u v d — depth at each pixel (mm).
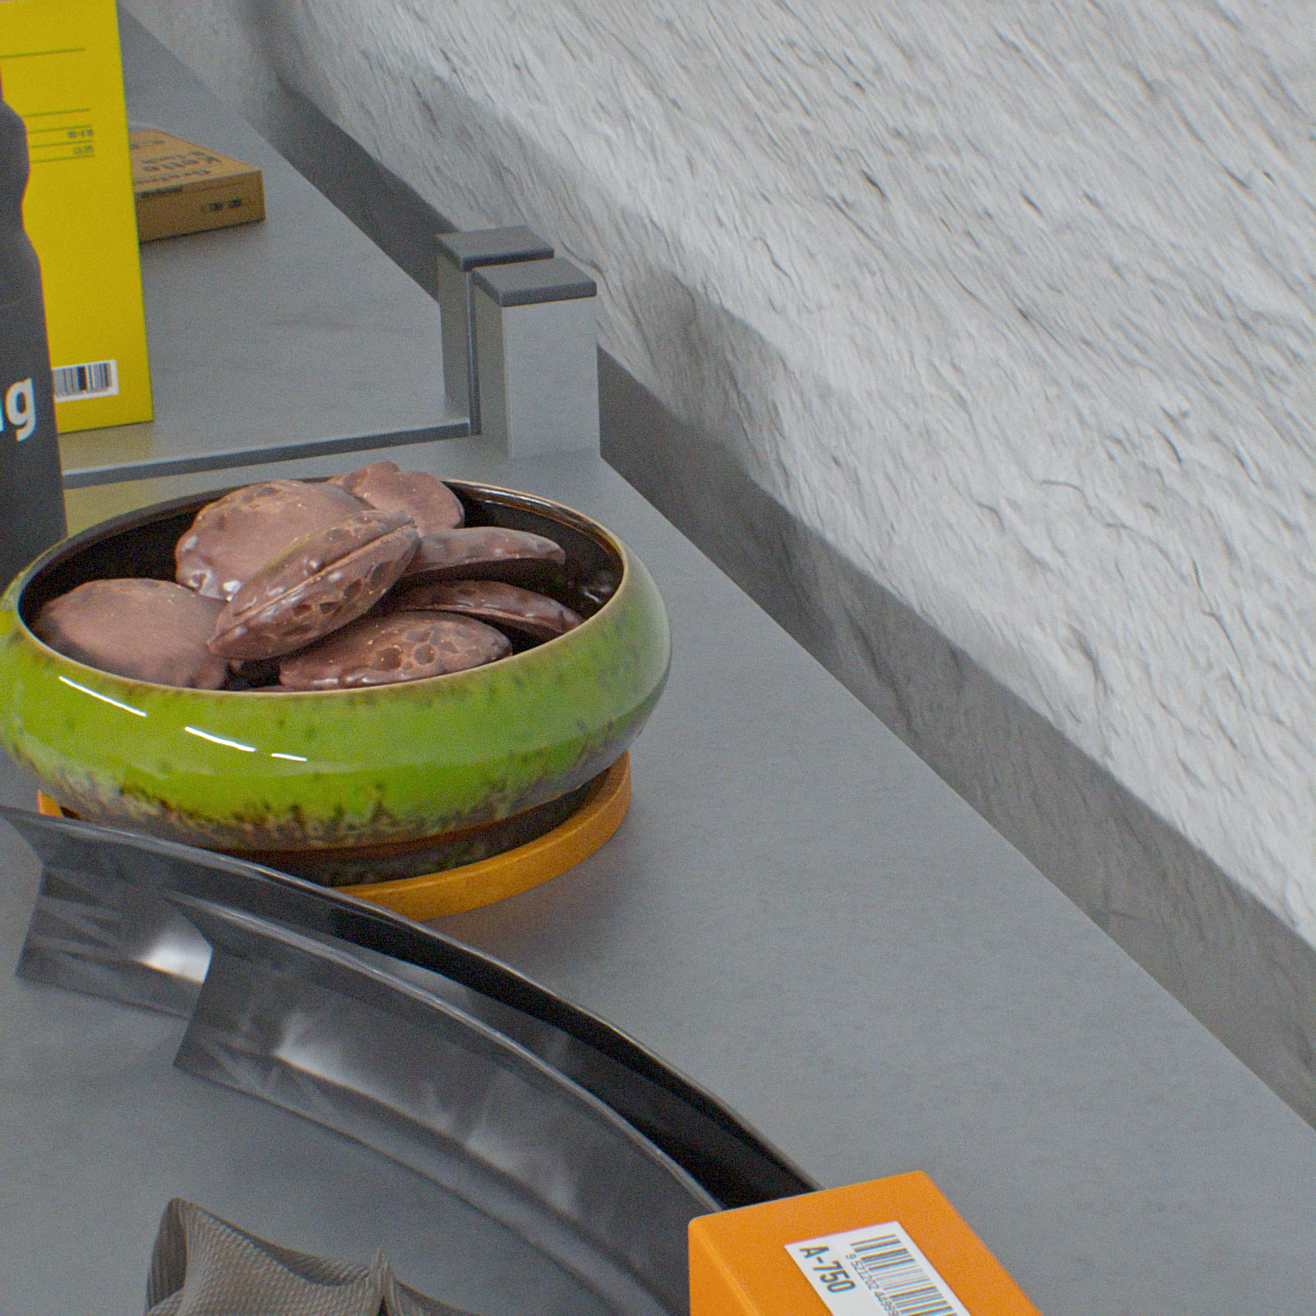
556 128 1418
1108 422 977
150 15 2564
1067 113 836
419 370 1250
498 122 1513
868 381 1157
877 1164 707
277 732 785
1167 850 1036
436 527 913
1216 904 1010
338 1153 716
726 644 985
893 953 797
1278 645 902
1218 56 700
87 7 1137
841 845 854
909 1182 609
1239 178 737
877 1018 767
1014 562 1084
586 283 1135
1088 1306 655
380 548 799
